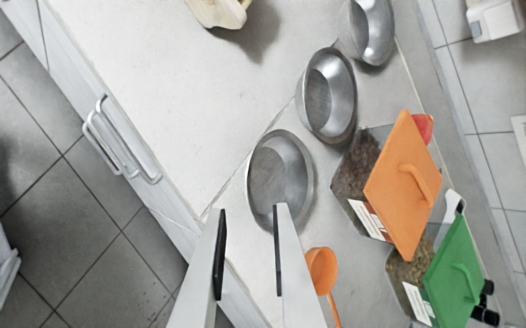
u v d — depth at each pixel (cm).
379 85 79.1
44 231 120.4
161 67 52.9
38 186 119.4
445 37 75.4
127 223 134.8
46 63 102.1
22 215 117.0
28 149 117.8
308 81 67.9
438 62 79.2
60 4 45.8
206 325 10.8
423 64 80.5
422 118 77.5
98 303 129.5
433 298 69.4
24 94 117.1
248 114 61.0
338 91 69.8
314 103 68.7
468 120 82.6
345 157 72.1
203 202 56.6
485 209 91.4
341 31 70.8
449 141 87.4
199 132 56.2
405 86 84.0
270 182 63.3
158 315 141.3
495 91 74.2
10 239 115.3
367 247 77.2
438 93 81.9
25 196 117.4
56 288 122.3
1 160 113.9
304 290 11.3
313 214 69.0
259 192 62.0
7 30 114.6
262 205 62.4
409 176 64.4
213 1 50.7
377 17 75.1
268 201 63.1
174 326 10.6
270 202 63.3
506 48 67.9
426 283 68.5
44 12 61.9
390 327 81.5
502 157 81.7
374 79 78.2
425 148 67.0
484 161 85.8
